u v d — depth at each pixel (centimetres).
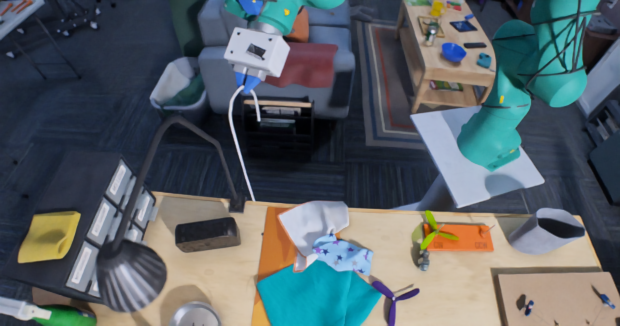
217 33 158.8
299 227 74.3
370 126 209.8
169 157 190.7
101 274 25.8
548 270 67.9
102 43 271.1
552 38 50.8
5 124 205.7
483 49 195.5
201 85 209.9
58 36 282.1
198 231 65.5
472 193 79.3
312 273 67.1
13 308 40.0
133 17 300.5
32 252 45.0
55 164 184.5
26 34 287.1
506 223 75.8
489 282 66.6
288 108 174.2
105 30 285.9
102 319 59.2
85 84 233.9
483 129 77.8
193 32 201.7
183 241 64.0
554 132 214.2
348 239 73.3
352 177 185.5
